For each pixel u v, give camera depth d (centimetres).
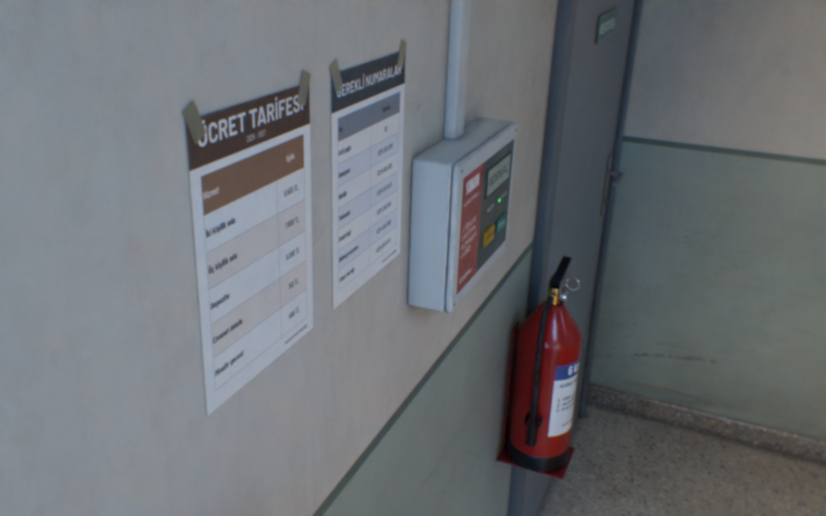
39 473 60.9
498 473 215.5
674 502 290.5
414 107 115.1
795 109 276.4
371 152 104.1
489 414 193.5
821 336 299.4
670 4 280.5
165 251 69.5
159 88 65.1
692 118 290.5
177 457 76.9
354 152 99.5
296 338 94.4
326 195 95.0
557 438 201.0
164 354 72.0
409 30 108.5
